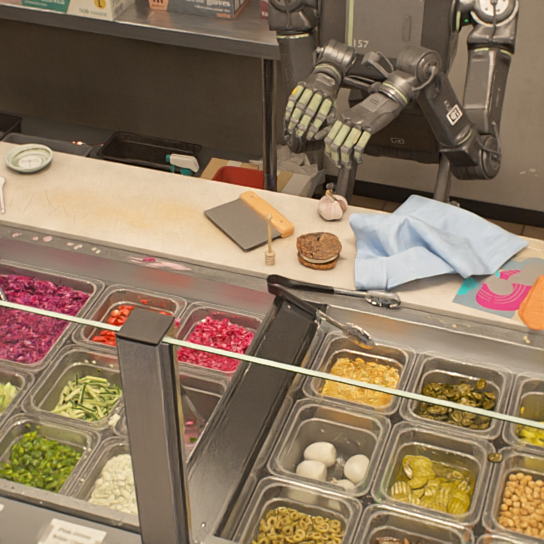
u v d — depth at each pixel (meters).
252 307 1.971
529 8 3.209
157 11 2.999
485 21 2.229
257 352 1.809
